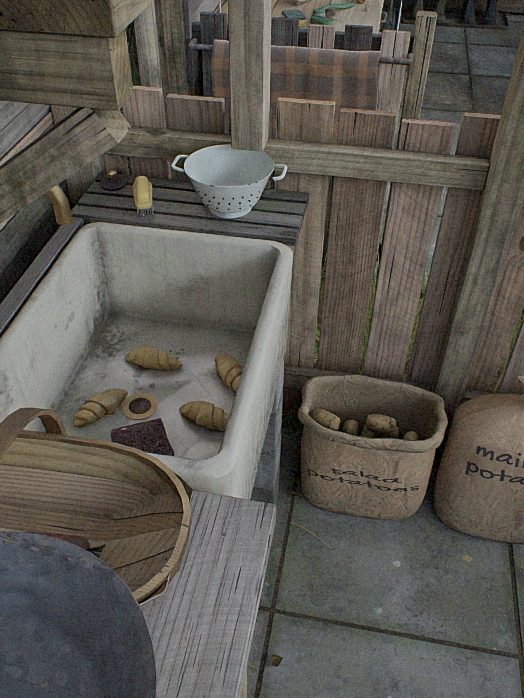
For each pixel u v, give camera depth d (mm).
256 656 1586
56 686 547
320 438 1686
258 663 1574
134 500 831
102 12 576
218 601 788
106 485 836
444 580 1731
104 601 551
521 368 1774
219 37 2144
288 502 1905
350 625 1644
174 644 750
